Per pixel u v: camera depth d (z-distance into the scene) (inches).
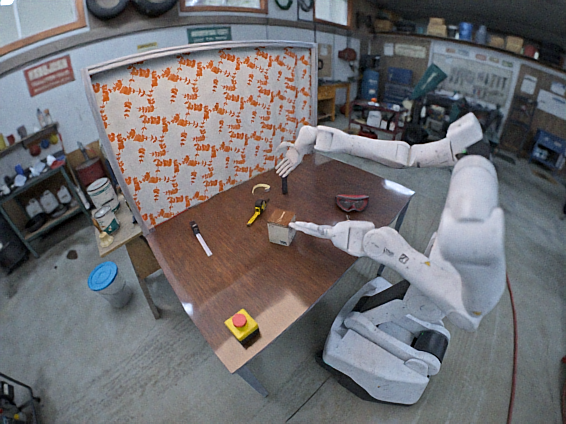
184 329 51.67
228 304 26.61
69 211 77.13
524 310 45.41
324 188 47.27
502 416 25.79
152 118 30.57
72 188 73.90
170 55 27.30
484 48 135.06
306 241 35.19
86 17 56.59
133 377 39.41
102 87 22.68
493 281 11.00
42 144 67.24
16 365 30.93
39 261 66.49
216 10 99.46
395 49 201.74
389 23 186.67
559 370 27.29
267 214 40.86
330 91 174.90
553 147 114.56
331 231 27.34
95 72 19.99
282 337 50.80
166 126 33.02
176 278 29.65
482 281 11.40
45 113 60.79
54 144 73.12
